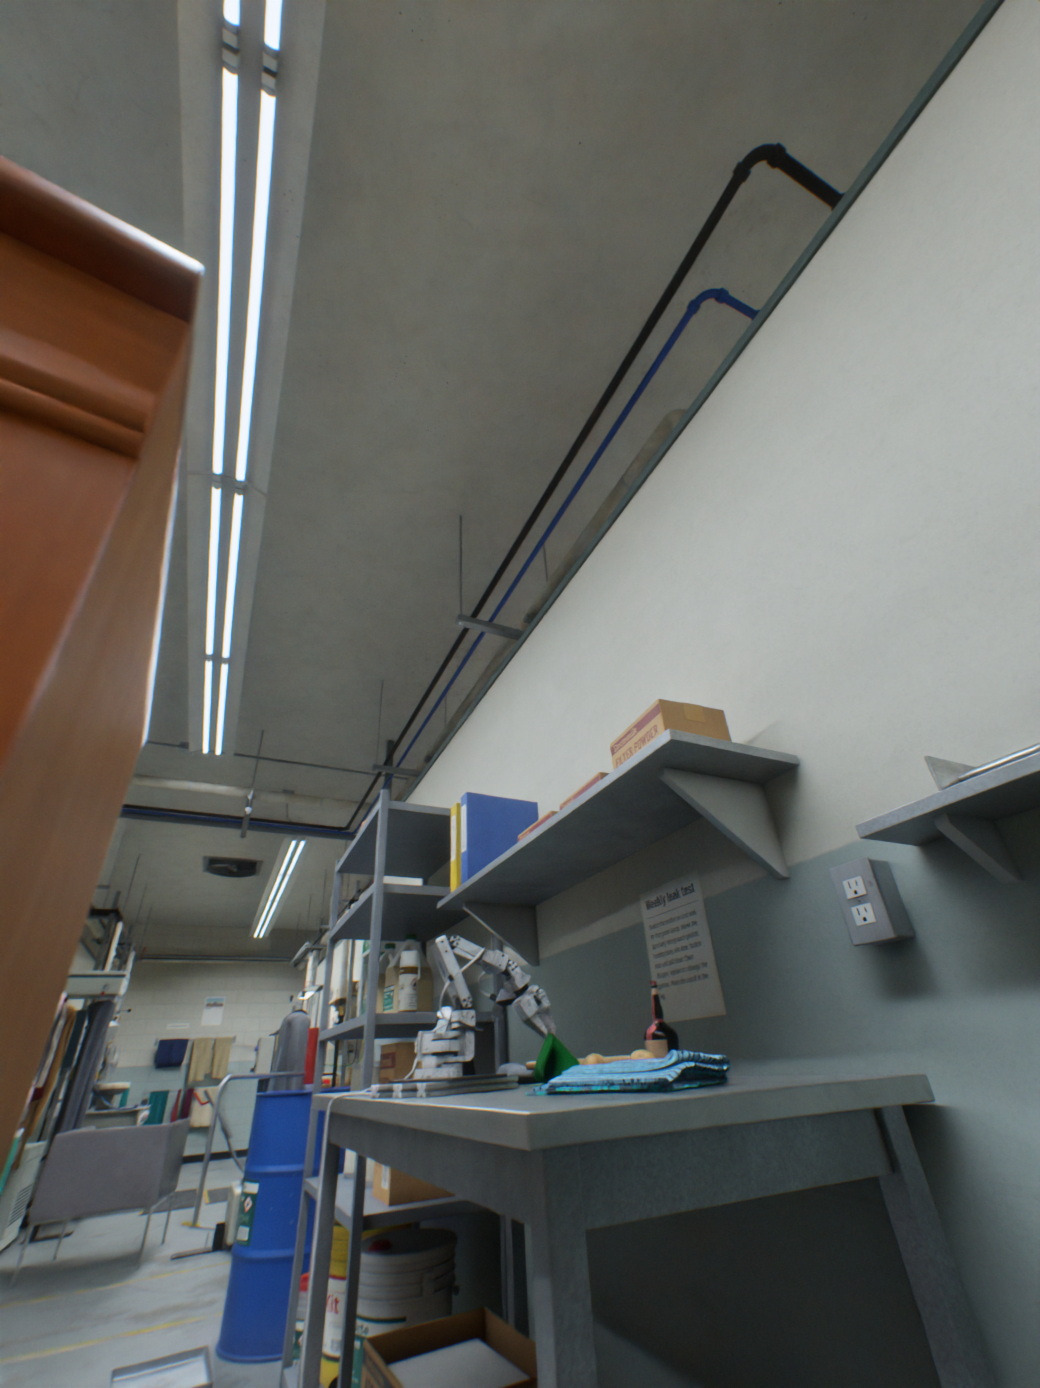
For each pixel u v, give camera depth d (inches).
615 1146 23.99
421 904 85.72
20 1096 17.34
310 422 94.11
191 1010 362.70
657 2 58.94
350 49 60.43
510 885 66.08
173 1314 114.62
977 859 29.31
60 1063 173.30
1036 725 29.86
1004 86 37.88
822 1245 34.98
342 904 356.38
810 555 45.02
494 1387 46.76
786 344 51.53
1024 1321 26.56
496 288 79.23
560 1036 64.53
